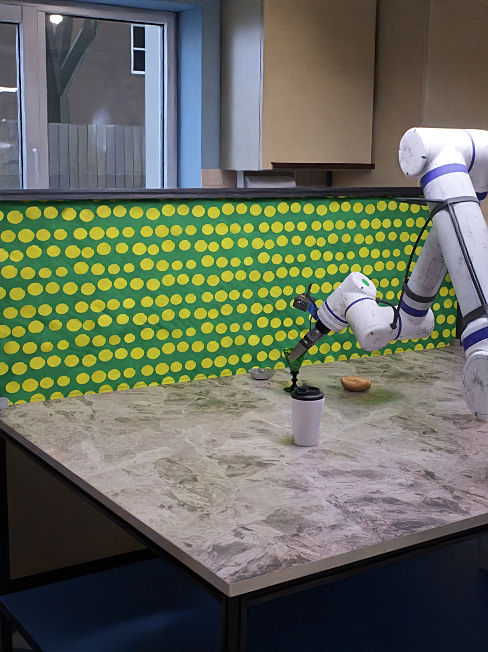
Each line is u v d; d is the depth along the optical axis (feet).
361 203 10.735
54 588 9.029
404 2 11.961
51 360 8.925
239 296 10.004
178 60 12.689
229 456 7.334
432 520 6.076
